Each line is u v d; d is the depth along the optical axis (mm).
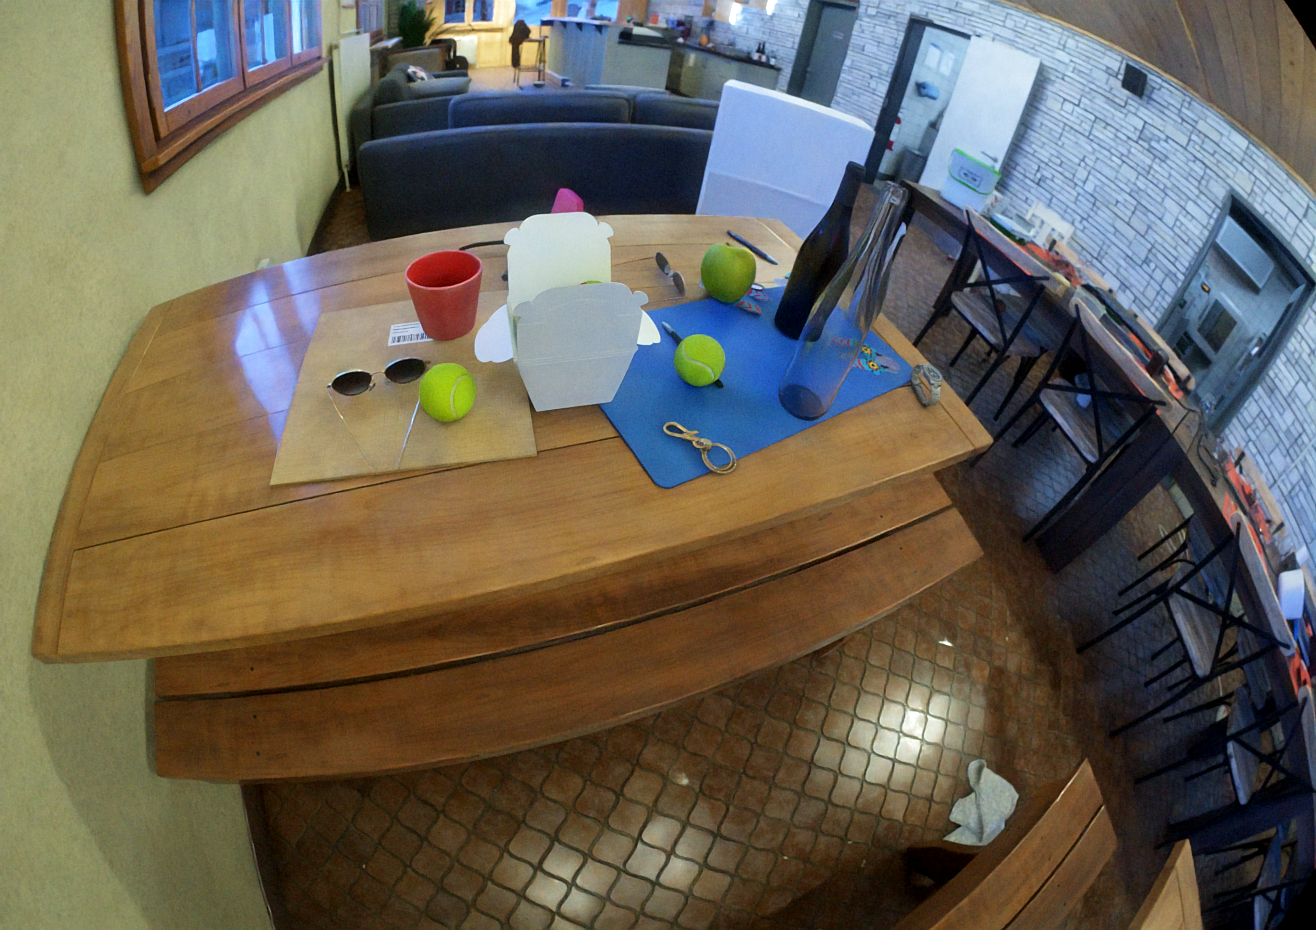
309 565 418
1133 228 1896
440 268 638
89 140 344
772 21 4571
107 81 323
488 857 787
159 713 463
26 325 294
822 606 797
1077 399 1453
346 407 547
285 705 552
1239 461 957
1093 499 1262
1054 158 2300
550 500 513
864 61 3646
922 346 2301
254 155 1210
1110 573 1493
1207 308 2908
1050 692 1132
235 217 1128
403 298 708
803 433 630
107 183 445
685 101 2215
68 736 261
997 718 1081
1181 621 816
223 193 1013
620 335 506
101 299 501
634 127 2123
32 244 273
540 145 2026
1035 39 1907
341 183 2720
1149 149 1489
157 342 585
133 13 279
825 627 772
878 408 691
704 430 603
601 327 488
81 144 324
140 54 373
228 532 417
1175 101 1080
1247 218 1841
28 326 299
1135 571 1518
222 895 411
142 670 509
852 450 624
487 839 814
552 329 472
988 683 1159
